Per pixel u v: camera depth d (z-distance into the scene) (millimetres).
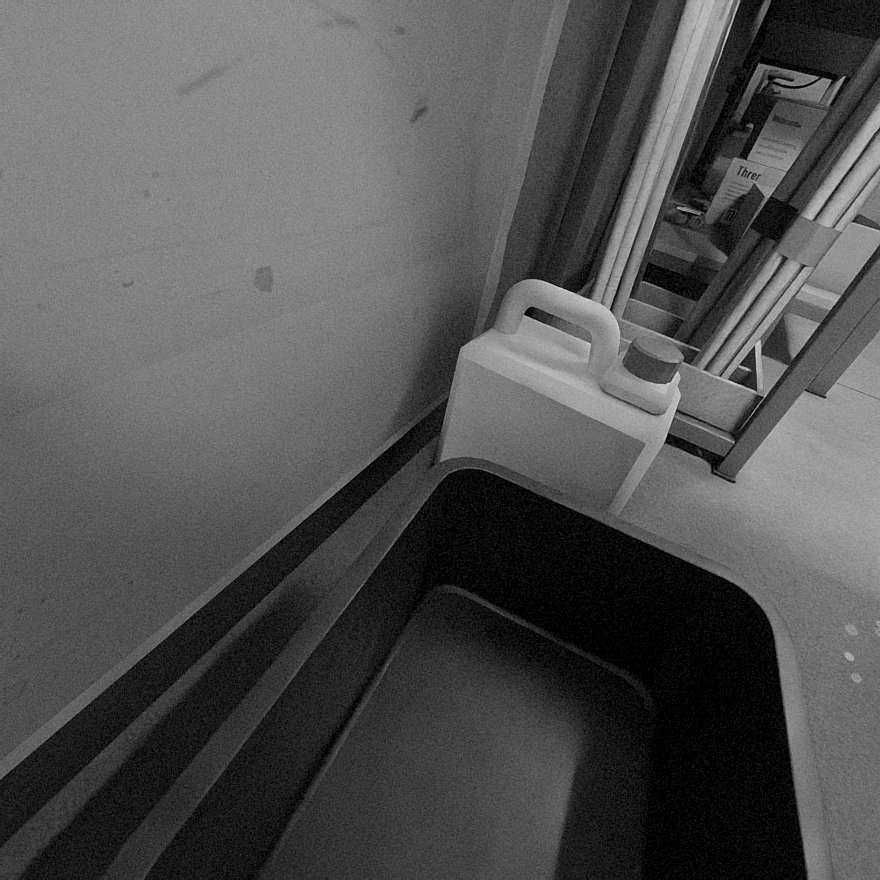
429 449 617
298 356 278
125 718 316
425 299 390
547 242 698
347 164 243
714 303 763
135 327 182
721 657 353
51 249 147
